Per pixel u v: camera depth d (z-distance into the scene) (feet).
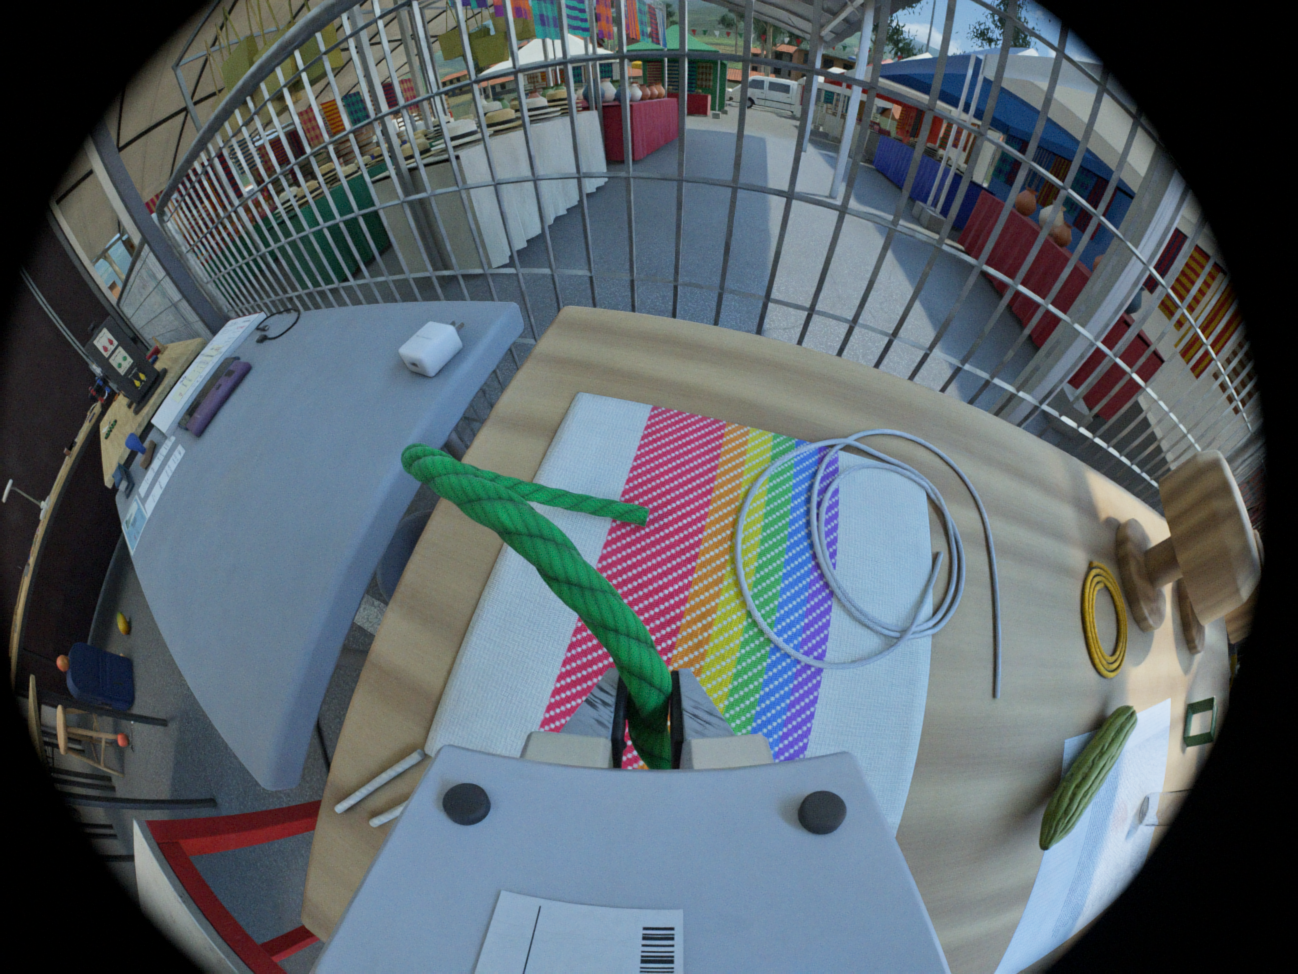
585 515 0.712
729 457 0.762
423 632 0.612
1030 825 0.253
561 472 0.763
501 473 0.780
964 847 0.295
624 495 0.731
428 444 0.910
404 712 0.534
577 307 1.080
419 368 0.934
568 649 0.590
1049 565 0.563
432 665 0.581
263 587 0.653
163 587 0.634
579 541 0.686
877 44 0.299
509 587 0.646
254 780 1.923
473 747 0.502
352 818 0.409
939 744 0.434
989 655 0.498
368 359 1.051
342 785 0.443
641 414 0.830
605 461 0.771
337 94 0.579
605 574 0.654
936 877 0.277
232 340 1.349
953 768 0.400
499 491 0.278
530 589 0.643
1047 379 1.593
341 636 0.690
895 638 0.548
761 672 0.553
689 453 0.771
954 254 0.681
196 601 0.620
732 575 0.642
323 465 0.831
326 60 0.428
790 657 0.560
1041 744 0.354
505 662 0.578
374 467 0.813
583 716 0.231
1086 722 0.324
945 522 0.661
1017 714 0.413
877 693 0.503
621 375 0.908
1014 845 0.243
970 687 0.475
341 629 0.690
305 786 2.034
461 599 0.645
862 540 0.652
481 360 1.039
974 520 0.654
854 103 5.542
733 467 0.749
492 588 0.646
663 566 0.658
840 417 0.818
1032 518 0.635
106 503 3.040
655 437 0.796
